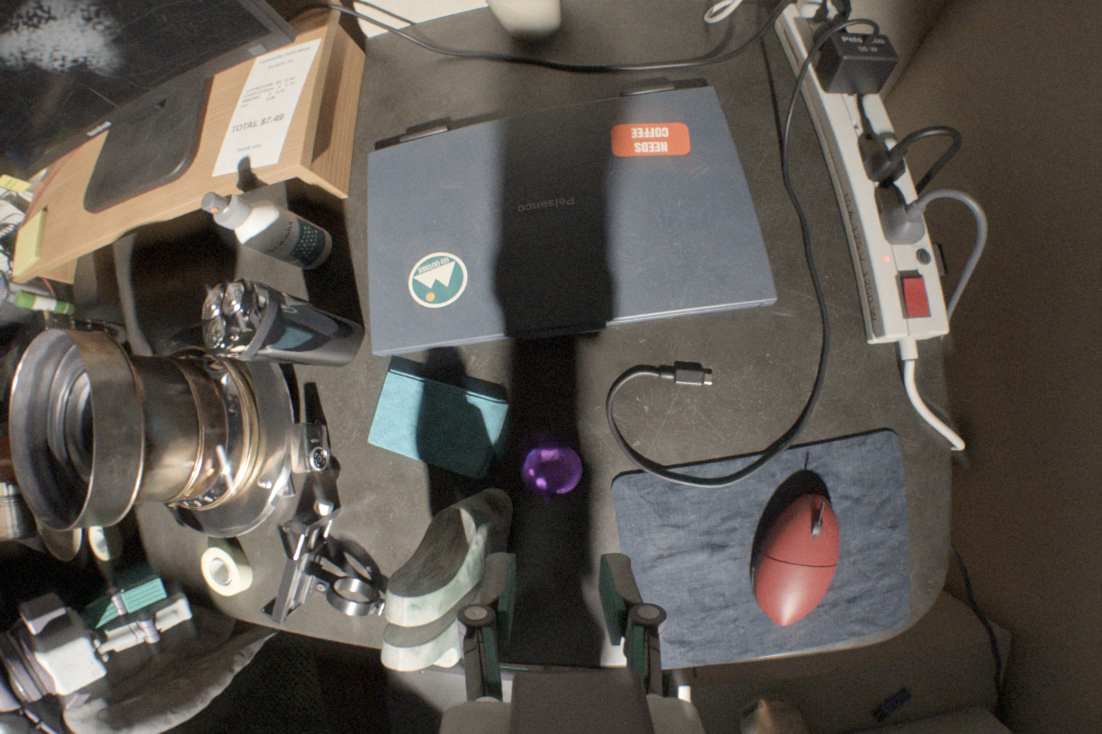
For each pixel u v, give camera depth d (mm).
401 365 398
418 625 247
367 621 381
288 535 405
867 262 306
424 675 841
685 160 348
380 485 391
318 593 393
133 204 387
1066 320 328
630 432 356
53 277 497
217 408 365
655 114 357
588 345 369
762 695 393
